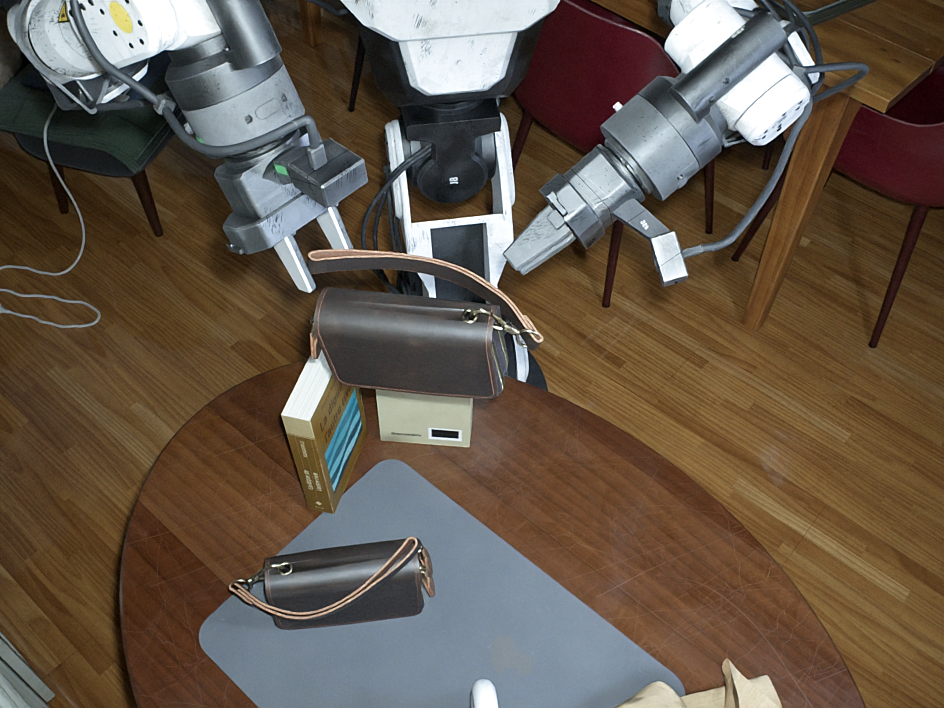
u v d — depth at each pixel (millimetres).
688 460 2087
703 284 2426
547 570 1098
